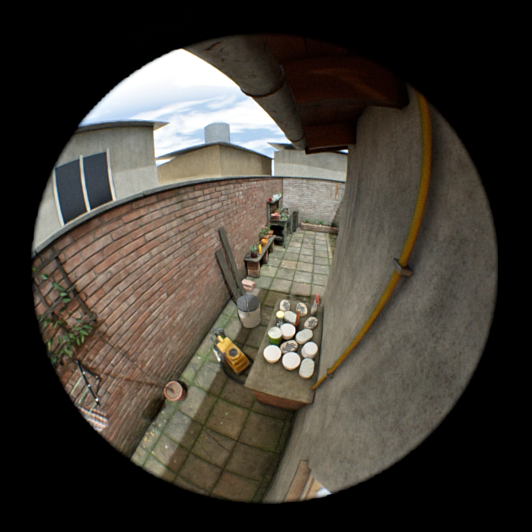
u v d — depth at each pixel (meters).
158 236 1.103
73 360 0.313
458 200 0.081
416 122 0.108
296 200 5.345
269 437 0.917
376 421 0.153
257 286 2.964
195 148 3.253
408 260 0.236
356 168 0.631
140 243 0.932
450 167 0.077
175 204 1.206
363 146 0.474
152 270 1.085
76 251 0.433
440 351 0.096
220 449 0.763
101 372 0.517
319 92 0.170
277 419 1.093
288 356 0.918
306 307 1.375
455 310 0.090
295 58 0.113
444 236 0.125
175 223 1.257
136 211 0.836
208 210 1.695
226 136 4.476
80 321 0.426
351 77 0.115
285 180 5.045
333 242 4.663
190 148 3.137
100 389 0.446
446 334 0.096
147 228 0.970
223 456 0.694
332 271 1.228
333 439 0.255
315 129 0.605
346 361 0.468
